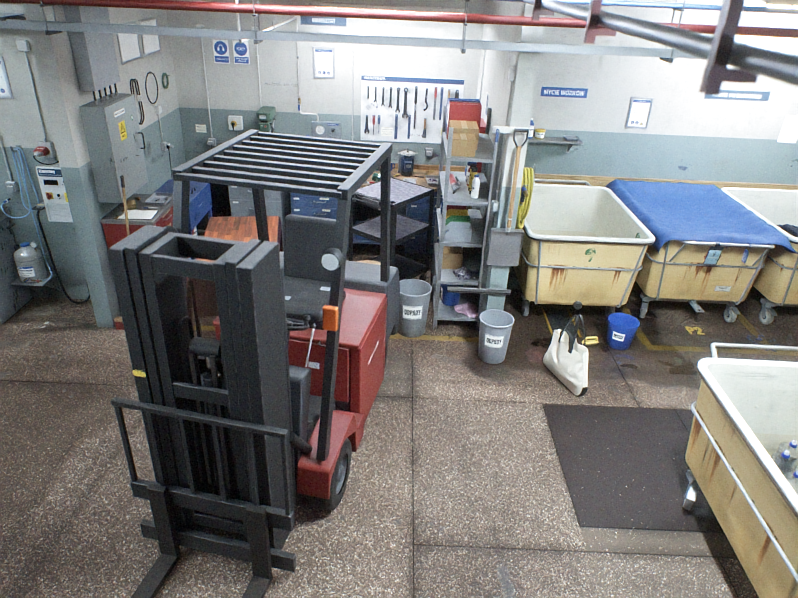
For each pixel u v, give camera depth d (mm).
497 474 4146
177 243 2812
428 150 7093
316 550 3552
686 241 5361
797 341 5848
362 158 3684
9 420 4427
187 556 3482
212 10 4172
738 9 1393
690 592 3406
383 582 3385
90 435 4323
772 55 1296
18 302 5786
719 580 3482
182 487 3283
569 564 3536
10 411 4514
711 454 3559
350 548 3573
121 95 5264
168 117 6673
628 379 5185
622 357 5481
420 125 7001
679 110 6593
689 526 3817
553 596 3350
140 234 2760
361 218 7578
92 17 4728
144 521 3428
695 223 6145
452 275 5636
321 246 4220
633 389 5062
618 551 3630
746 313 6302
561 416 4716
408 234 6047
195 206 6223
